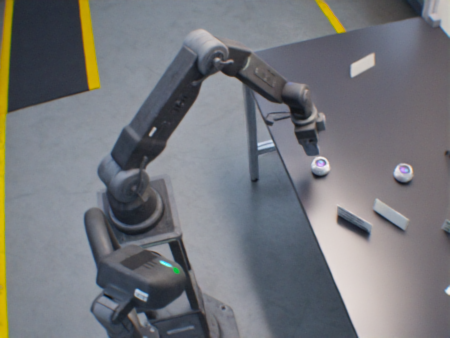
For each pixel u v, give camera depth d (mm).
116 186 1101
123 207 1163
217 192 2405
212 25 3170
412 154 1547
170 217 1246
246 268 2158
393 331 1224
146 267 570
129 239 1218
